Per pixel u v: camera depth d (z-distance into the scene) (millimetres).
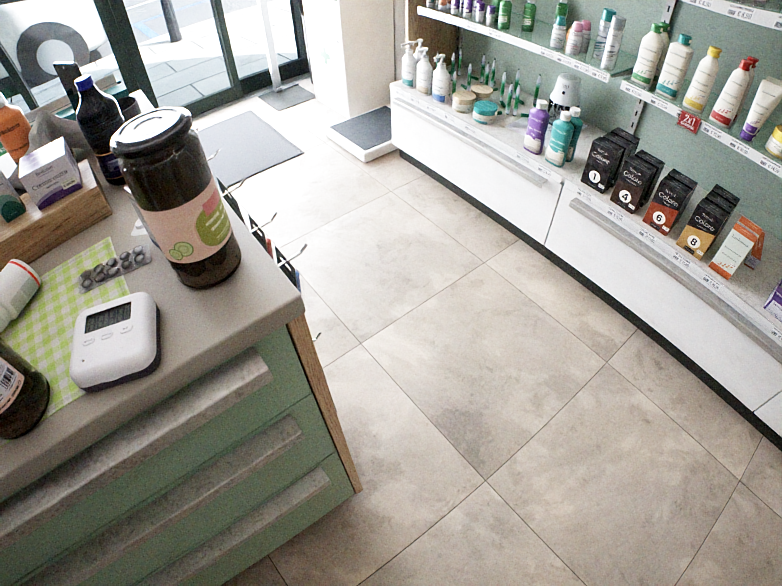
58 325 392
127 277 435
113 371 332
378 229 1804
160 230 352
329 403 617
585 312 1502
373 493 1124
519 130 1531
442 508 1093
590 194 1281
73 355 336
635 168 1125
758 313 965
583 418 1243
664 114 1300
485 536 1039
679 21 1072
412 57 1676
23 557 372
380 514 1087
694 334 1193
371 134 2177
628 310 1448
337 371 1374
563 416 1251
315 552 1021
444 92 1623
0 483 288
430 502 1105
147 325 360
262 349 442
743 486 1049
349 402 1304
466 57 1909
